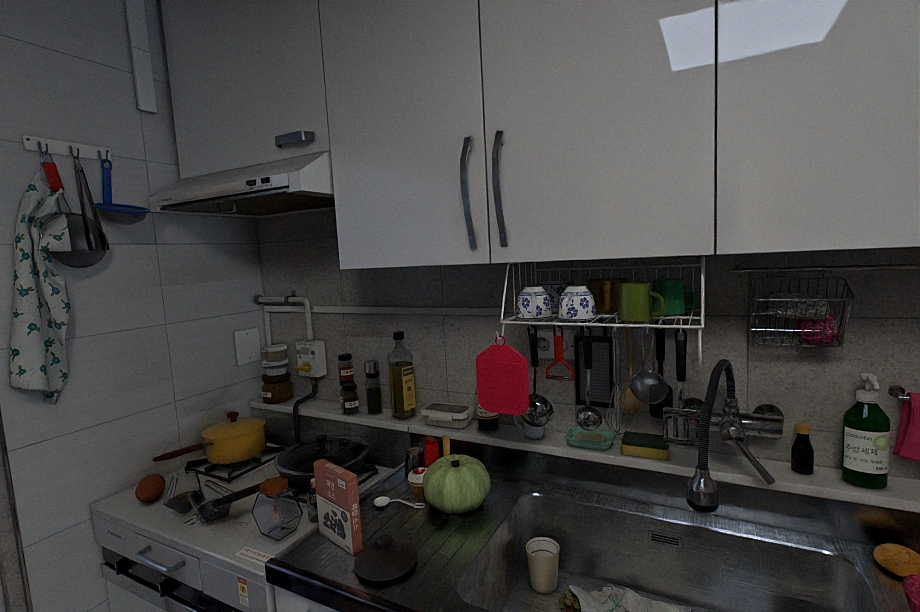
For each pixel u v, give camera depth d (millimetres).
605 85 852
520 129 935
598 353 1209
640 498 1102
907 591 718
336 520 984
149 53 1389
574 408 1256
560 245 925
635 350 1165
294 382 1745
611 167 864
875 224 701
